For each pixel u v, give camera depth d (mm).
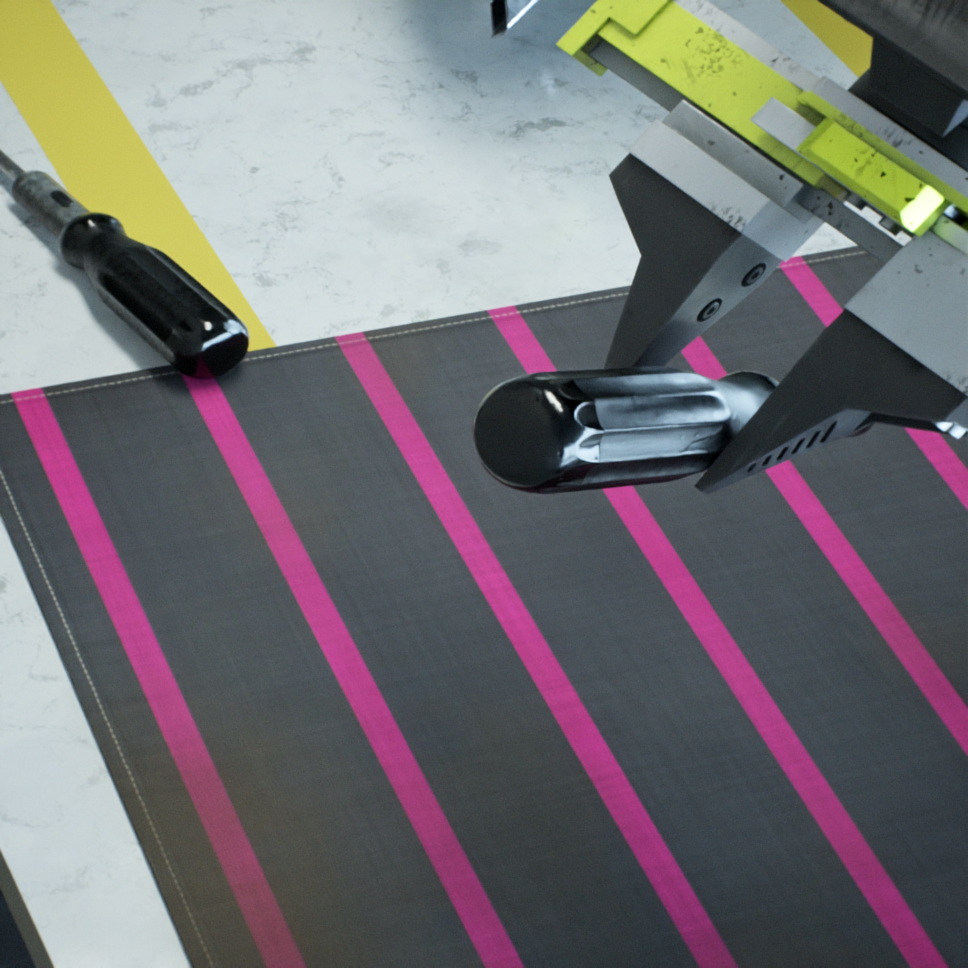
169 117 1072
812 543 924
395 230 1033
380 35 1128
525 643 877
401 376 967
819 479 948
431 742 842
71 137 1056
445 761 837
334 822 815
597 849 817
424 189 1054
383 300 1002
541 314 1000
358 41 1124
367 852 808
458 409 957
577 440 580
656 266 627
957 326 592
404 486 925
